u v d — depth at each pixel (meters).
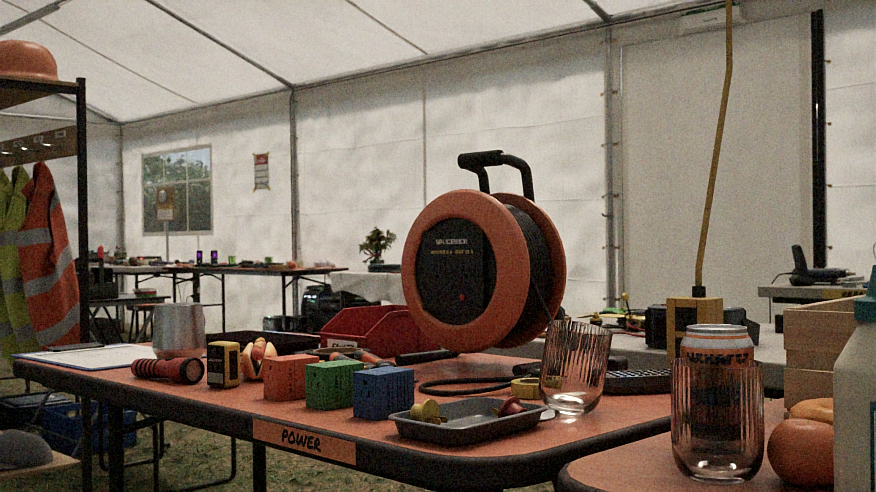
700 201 4.757
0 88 3.044
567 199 5.365
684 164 4.819
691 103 4.785
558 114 5.404
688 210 4.807
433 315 1.453
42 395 4.910
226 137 7.977
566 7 5.225
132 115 9.199
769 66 4.482
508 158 1.451
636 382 1.196
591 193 5.242
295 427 1.034
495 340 1.385
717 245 4.693
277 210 7.452
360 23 6.005
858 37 4.182
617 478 0.786
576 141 5.314
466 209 1.405
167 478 3.659
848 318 0.982
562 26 5.421
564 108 5.375
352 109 6.754
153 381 1.364
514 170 5.654
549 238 1.443
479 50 5.836
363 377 1.059
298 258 7.258
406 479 0.905
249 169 7.737
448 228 1.436
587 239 5.267
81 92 3.044
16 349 3.319
